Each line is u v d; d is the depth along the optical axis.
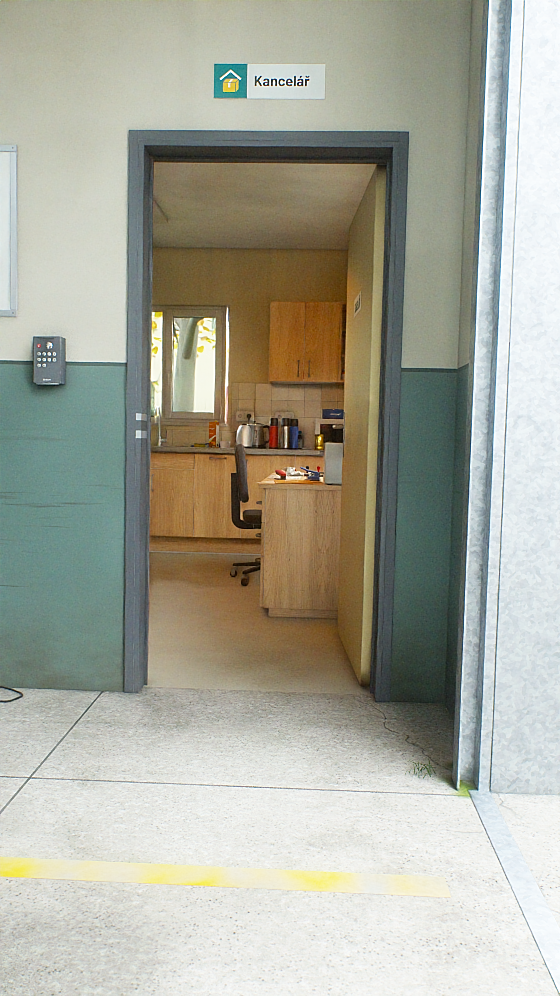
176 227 6.394
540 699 2.171
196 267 7.069
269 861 1.809
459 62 2.782
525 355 2.107
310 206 5.745
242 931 1.548
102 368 2.914
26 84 2.853
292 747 2.490
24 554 2.977
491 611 2.164
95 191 2.870
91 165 2.864
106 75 2.839
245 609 4.525
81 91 2.847
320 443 6.605
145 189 2.884
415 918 1.604
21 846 1.850
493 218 2.161
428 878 1.752
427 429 2.878
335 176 5.089
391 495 2.889
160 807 2.063
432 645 2.934
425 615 2.927
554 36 2.047
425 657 2.938
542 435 2.120
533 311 2.098
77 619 2.986
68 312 2.905
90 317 2.903
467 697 2.259
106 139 2.855
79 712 2.763
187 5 2.809
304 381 6.801
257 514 5.277
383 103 2.804
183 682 3.133
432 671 2.941
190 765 2.334
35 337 2.861
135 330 2.887
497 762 2.189
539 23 2.046
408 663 2.943
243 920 1.584
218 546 6.718
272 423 6.656
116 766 2.315
